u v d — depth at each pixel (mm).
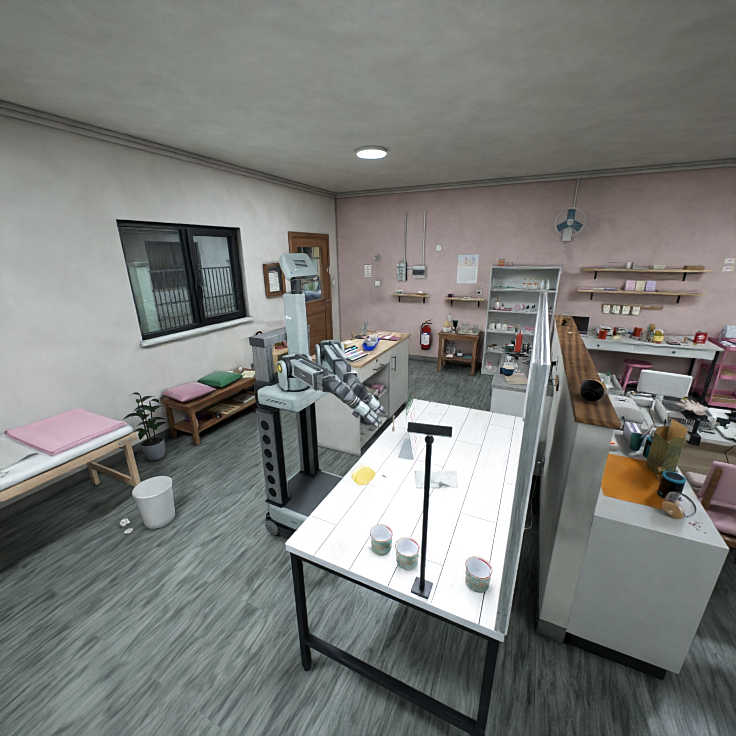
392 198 5467
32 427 2405
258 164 3871
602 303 4695
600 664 1598
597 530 1466
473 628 1070
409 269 5679
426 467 1012
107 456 3086
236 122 2617
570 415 1596
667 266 4299
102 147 2760
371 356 3199
